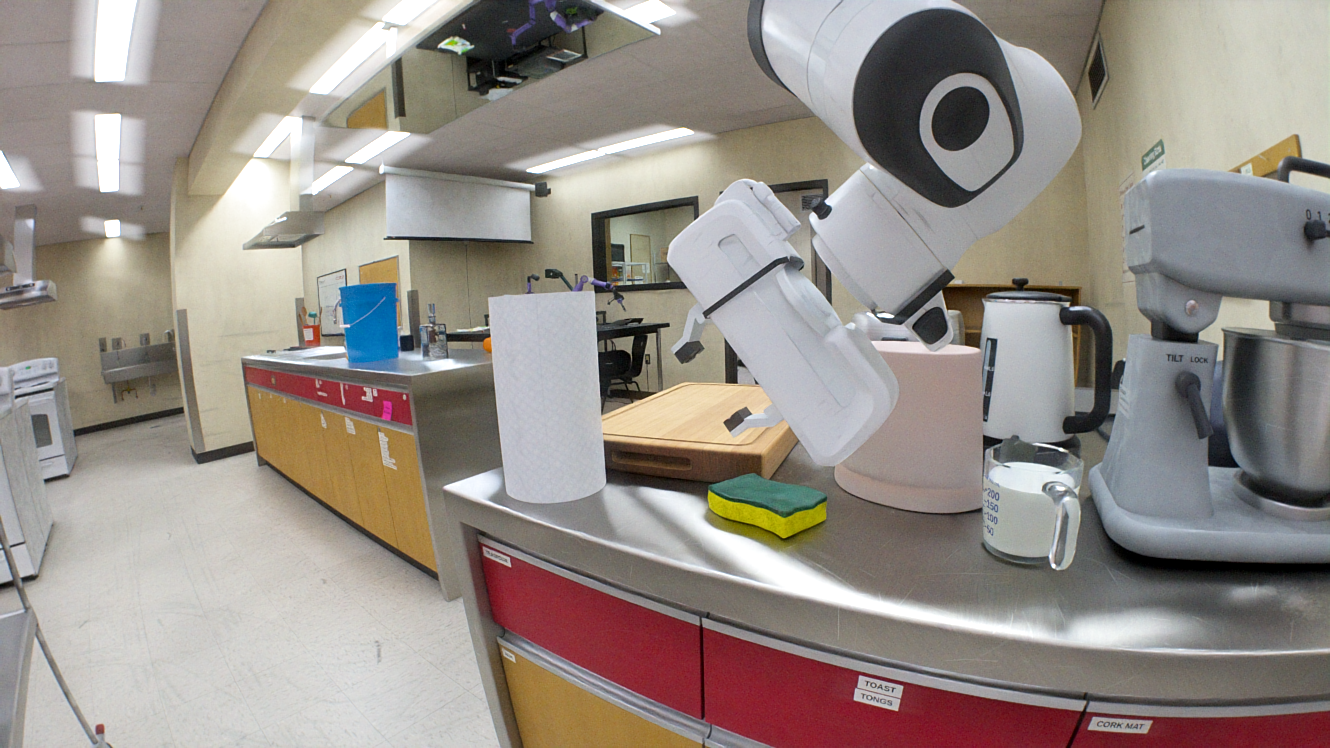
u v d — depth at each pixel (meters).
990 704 0.319
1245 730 0.191
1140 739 0.248
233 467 3.527
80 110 1.675
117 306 4.916
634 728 0.540
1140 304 0.403
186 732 0.939
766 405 0.843
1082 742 0.277
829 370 0.343
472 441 1.989
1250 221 0.266
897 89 0.197
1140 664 0.237
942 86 0.192
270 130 2.531
